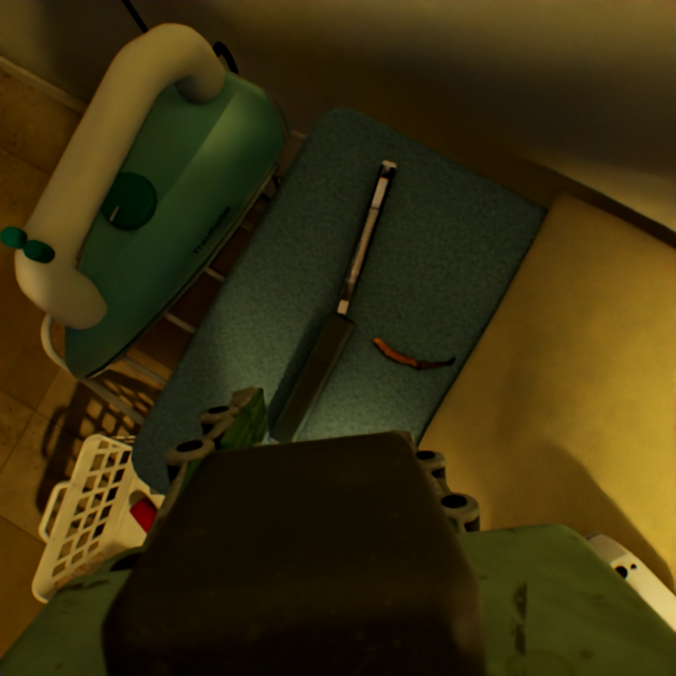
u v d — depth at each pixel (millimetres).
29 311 1318
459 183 376
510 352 364
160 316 396
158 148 331
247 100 334
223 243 396
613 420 357
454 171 377
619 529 353
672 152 320
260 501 51
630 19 250
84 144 264
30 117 1347
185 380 383
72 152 265
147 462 381
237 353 381
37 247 260
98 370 397
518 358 363
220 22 479
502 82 344
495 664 51
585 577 63
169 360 1285
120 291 343
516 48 308
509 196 373
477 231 374
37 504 1289
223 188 352
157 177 330
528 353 363
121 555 83
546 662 51
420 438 368
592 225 363
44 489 1290
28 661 59
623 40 263
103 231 331
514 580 64
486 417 362
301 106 562
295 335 379
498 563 67
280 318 380
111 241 330
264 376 379
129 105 267
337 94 489
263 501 51
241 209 388
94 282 330
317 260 381
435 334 372
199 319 1285
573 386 360
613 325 360
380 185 369
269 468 59
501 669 50
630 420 356
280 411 376
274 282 382
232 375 380
